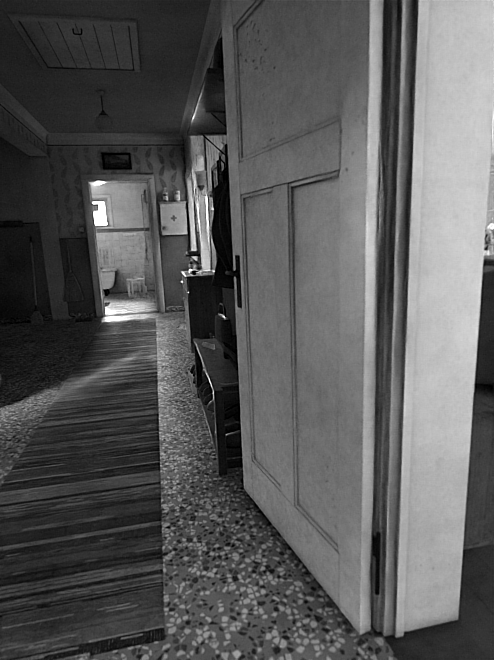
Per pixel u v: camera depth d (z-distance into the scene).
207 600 1.514
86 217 6.837
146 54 3.850
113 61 3.933
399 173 1.067
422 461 1.250
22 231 6.716
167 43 3.650
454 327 1.183
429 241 1.119
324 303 1.329
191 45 3.707
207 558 1.710
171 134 6.825
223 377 2.399
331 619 1.419
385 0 1.020
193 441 2.692
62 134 6.533
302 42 1.268
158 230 7.095
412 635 1.353
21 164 6.534
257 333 1.808
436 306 1.160
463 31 1.029
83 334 5.928
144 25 3.327
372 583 1.355
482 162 1.104
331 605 1.472
